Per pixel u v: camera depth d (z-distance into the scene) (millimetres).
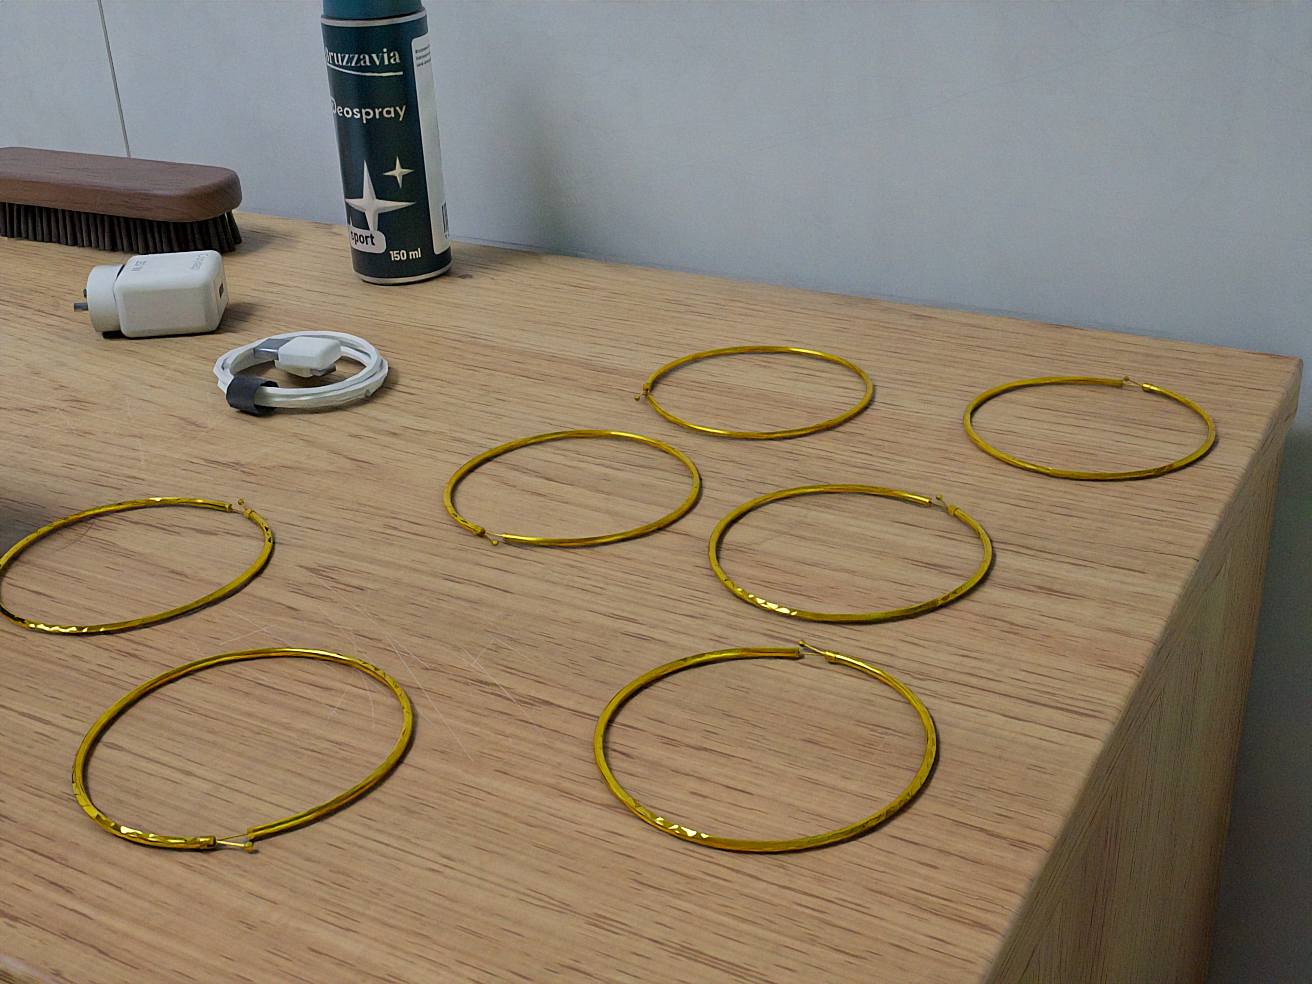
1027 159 651
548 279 734
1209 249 630
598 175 758
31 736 419
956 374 611
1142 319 655
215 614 472
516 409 600
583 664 439
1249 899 743
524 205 786
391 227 722
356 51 688
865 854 362
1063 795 378
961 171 668
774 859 362
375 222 721
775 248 726
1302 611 672
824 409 587
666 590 473
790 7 675
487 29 755
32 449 586
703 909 348
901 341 645
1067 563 477
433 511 527
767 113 701
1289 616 676
